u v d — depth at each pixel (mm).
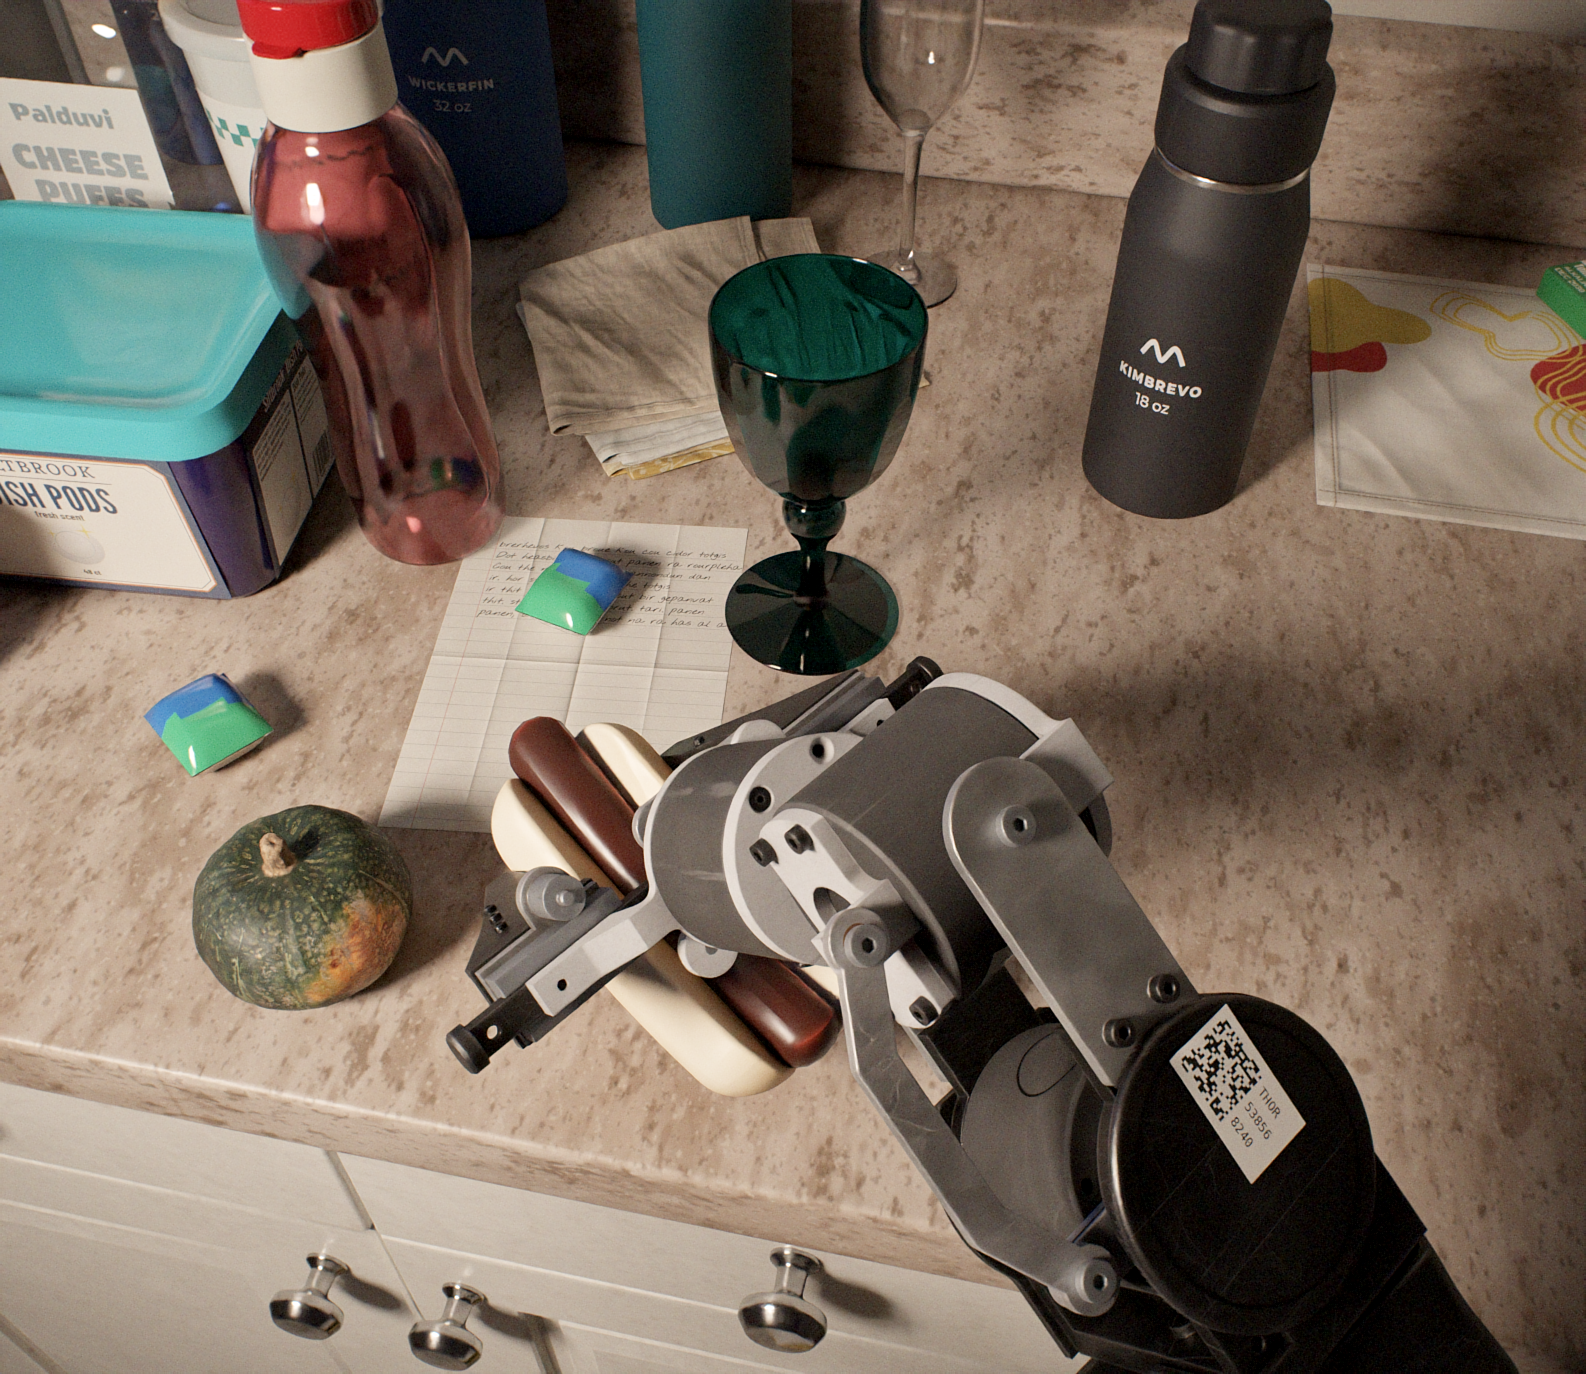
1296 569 662
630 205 862
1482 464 707
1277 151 552
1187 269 588
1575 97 775
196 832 562
